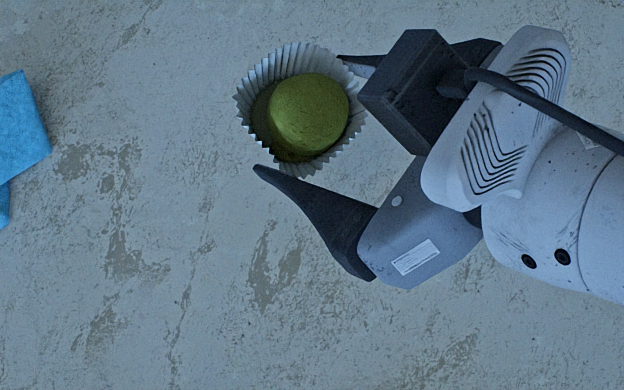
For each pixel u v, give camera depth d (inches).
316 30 36.02
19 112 33.79
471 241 22.11
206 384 33.05
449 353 33.32
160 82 35.52
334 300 33.73
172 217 34.37
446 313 33.64
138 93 35.42
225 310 33.63
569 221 19.01
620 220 18.29
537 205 19.42
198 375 33.11
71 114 35.23
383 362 33.25
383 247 21.55
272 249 34.13
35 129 34.11
